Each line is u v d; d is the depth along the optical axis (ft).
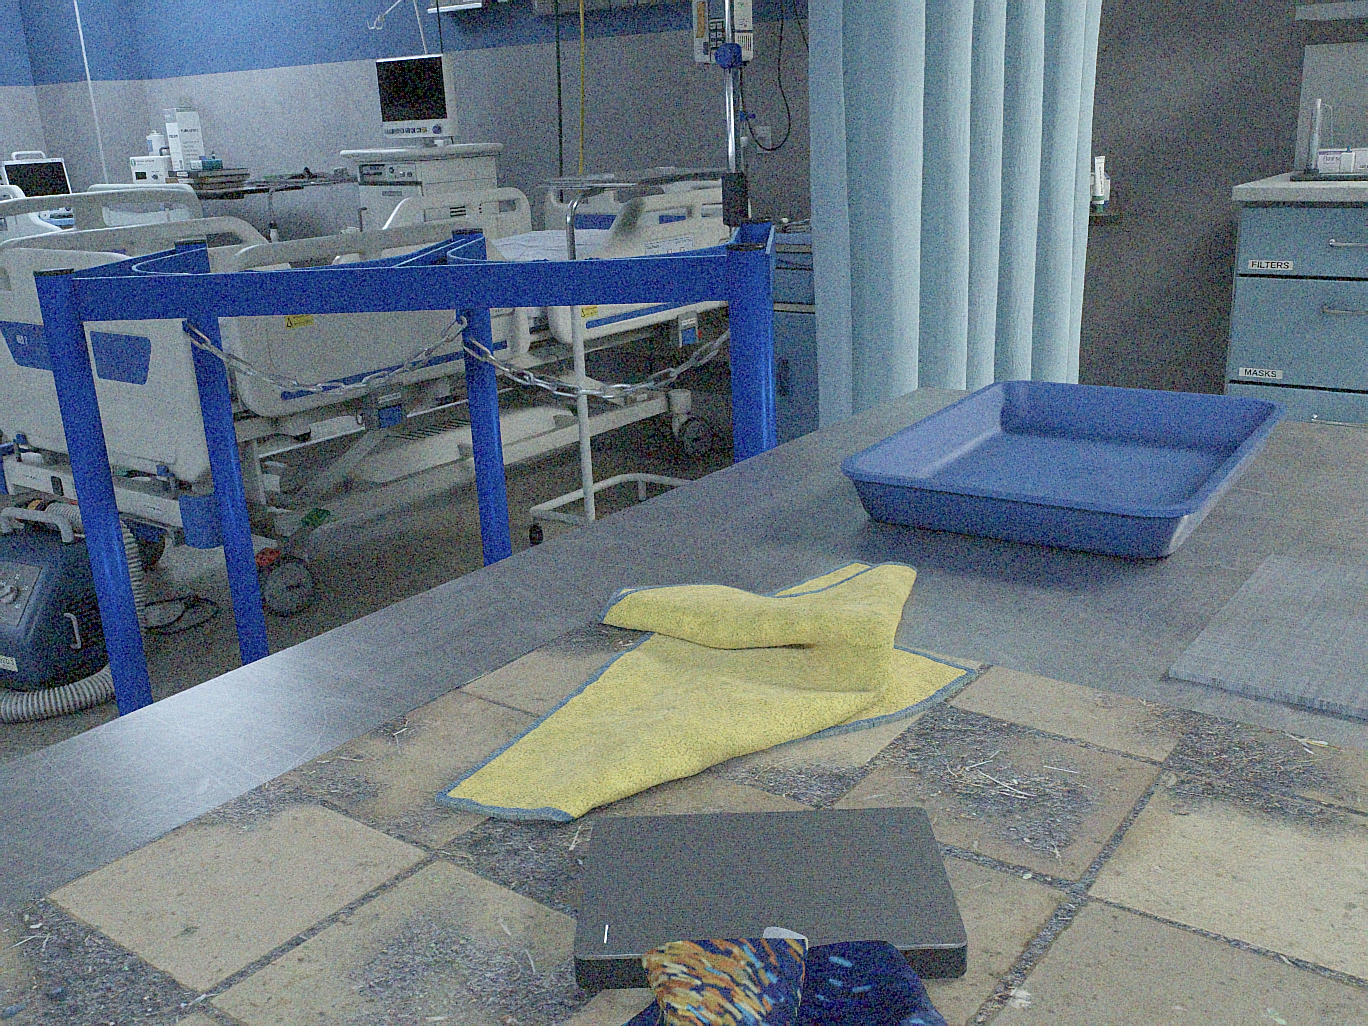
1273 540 2.356
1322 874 1.346
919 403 3.553
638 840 1.391
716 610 1.946
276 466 12.042
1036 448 3.007
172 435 9.107
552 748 1.675
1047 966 1.223
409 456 12.083
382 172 15.651
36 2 21.016
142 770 1.693
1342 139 11.163
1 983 1.269
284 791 1.612
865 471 2.497
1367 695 1.715
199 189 18.993
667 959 0.952
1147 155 12.185
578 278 3.795
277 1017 1.202
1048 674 1.852
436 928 1.324
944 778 1.571
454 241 4.691
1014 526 2.369
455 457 12.485
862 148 6.225
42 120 21.856
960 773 1.581
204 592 10.849
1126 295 12.652
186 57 20.574
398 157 15.332
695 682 1.799
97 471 4.073
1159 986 1.189
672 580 2.293
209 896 1.397
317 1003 1.218
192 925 1.348
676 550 2.450
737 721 1.640
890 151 6.166
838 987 1.079
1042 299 8.056
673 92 15.197
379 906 1.365
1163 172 12.139
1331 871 1.350
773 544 2.458
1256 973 1.200
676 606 1.992
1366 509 2.503
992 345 7.398
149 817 1.575
